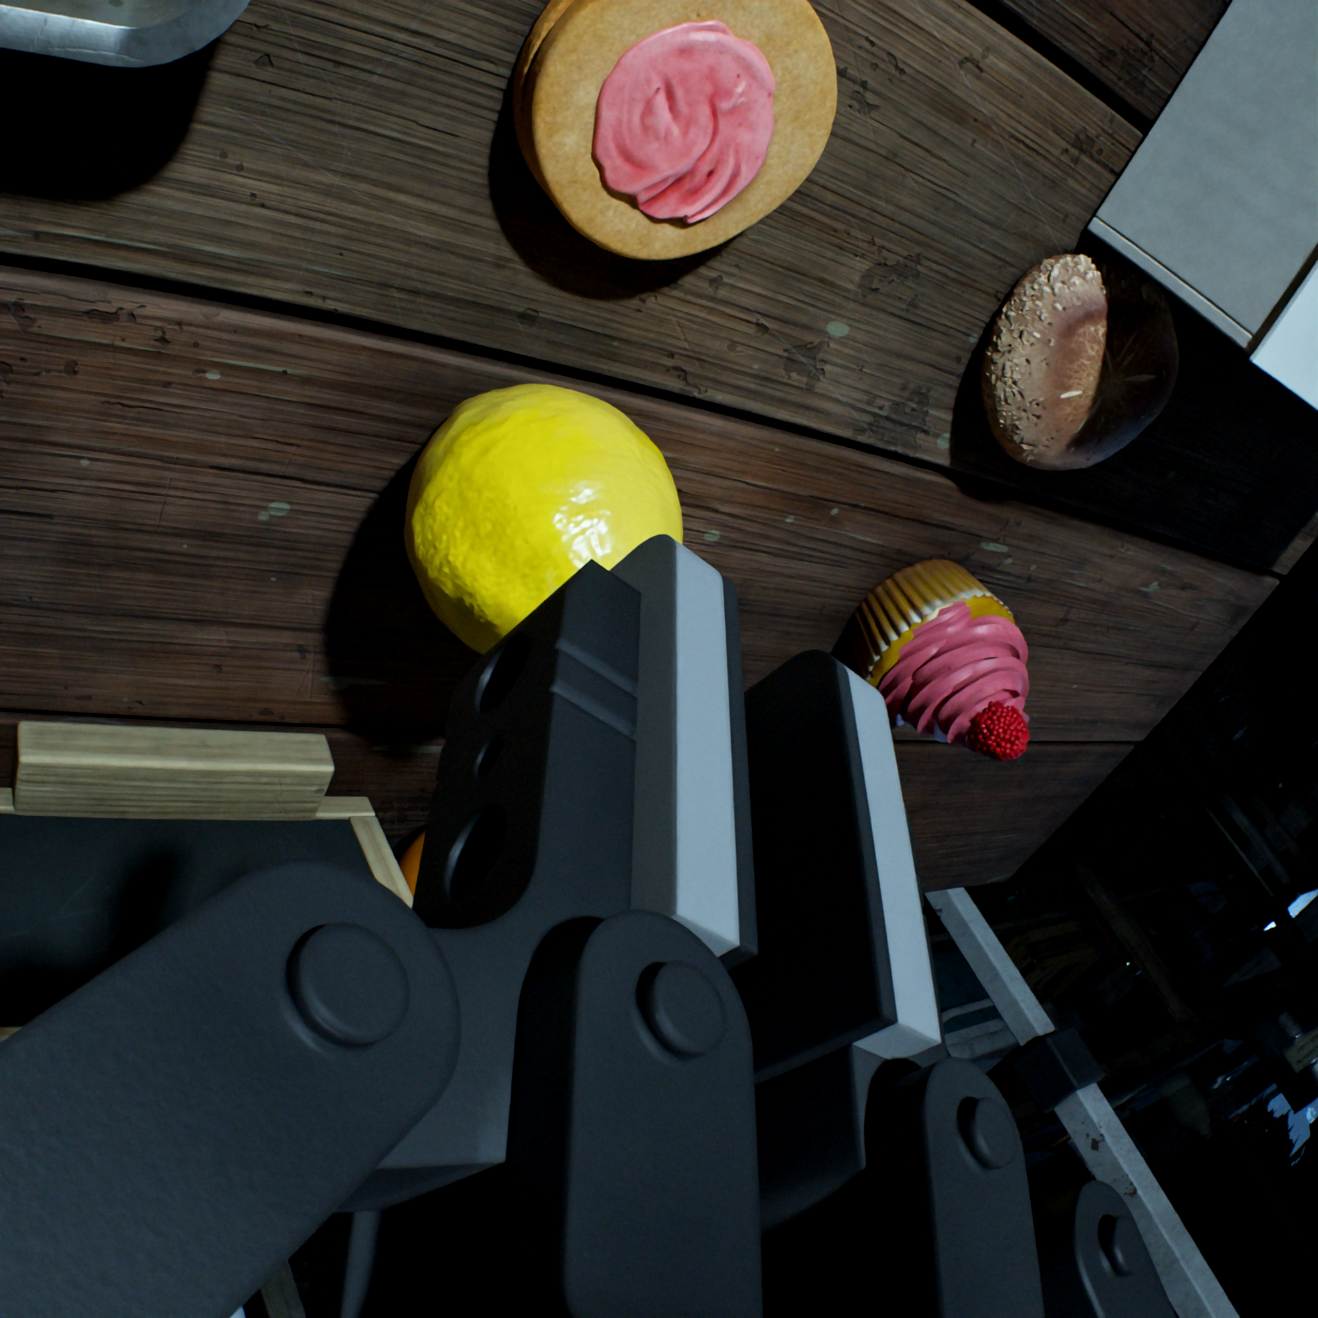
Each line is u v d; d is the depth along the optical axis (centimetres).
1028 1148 263.7
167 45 16.1
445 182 23.4
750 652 40.6
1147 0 26.3
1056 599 47.3
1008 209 30.3
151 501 26.0
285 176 21.7
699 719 7.4
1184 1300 70.1
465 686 8.4
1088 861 358.9
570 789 6.7
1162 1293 7.1
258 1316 350.6
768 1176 7.0
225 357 24.2
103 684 29.3
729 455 33.1
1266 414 44.2
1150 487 44.2
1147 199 30.0
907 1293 5.7
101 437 24.1
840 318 31.0
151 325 22.8
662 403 30.9
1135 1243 7.0
